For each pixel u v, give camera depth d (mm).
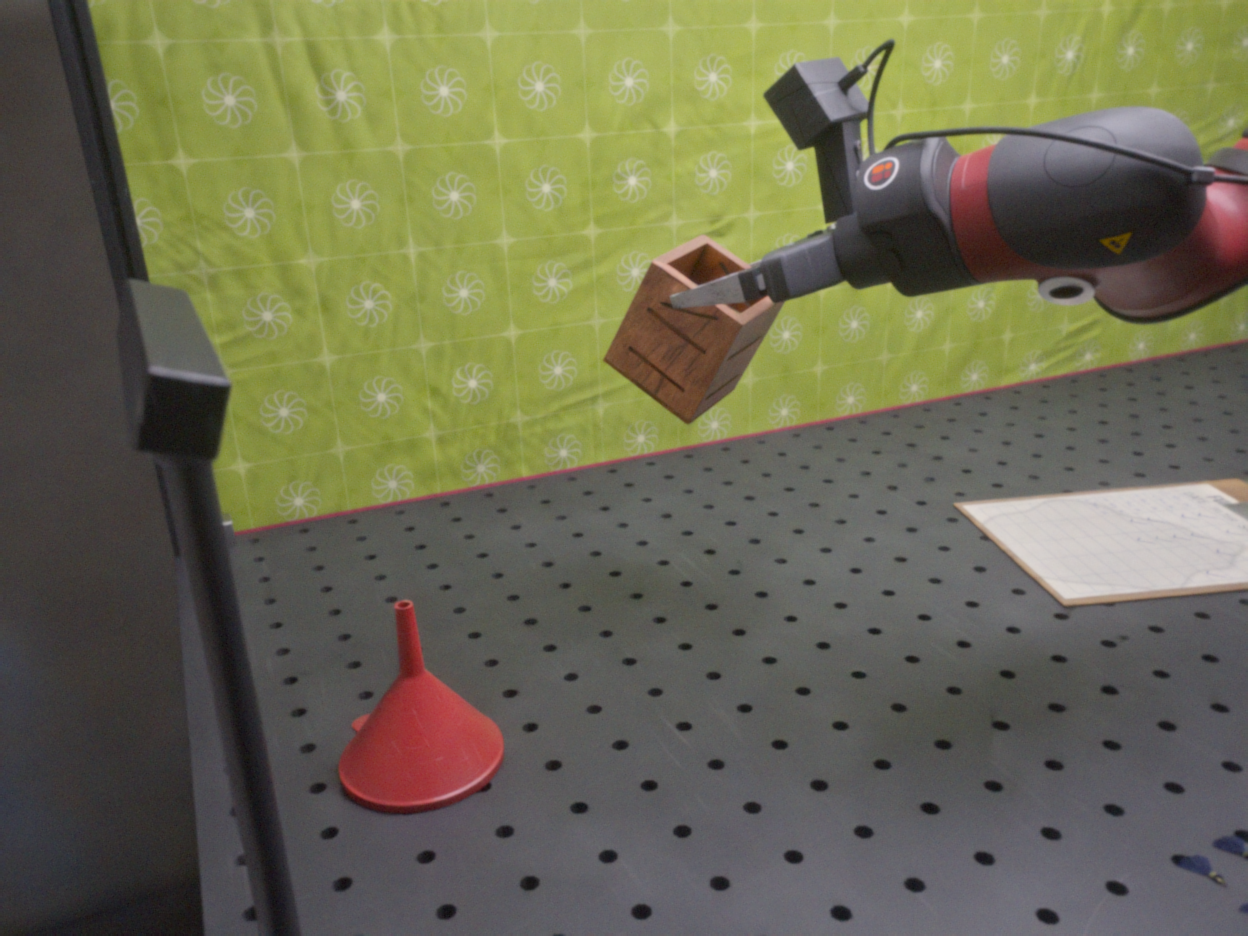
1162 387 1477
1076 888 621
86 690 1718
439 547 1084
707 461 1282
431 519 1151
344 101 1036
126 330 420
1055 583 955
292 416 1116
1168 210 595
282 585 1019
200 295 1042
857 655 862
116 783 1790
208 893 644
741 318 775
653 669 854
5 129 1431
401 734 712
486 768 729
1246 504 1092
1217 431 1309
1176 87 1448
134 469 1635
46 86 1433
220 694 455
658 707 804
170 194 1003
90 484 1617
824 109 685
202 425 341
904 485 1189
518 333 1186
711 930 600
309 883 648
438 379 1166
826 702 802
